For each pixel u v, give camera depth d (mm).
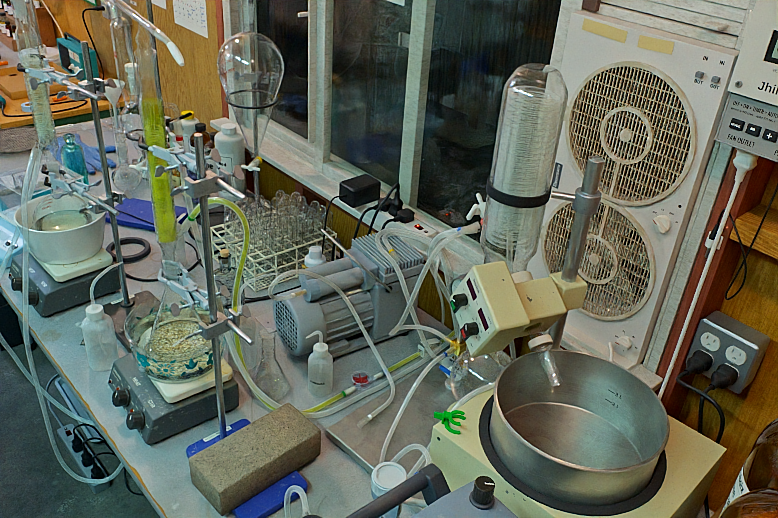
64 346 1537
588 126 1247
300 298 1476
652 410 1092
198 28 2244
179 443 1327
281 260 1793
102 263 1654
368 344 1584
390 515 948
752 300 1245
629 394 1138
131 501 2094
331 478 1280
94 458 2073
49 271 1615
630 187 1222
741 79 980
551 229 1385
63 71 2904
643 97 1152
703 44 1077
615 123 1261
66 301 1623
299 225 1868
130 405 1349
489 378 1538
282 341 1548
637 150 1190
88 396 1415
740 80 981
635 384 1122
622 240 1346
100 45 2903
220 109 2303
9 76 2869
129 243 1908
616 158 1223
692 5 1097
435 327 1680
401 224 1691
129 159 2342
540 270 1446
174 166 1074
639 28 1139
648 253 1235
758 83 965
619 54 1167
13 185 2142
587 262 1343
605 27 1170
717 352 1230
